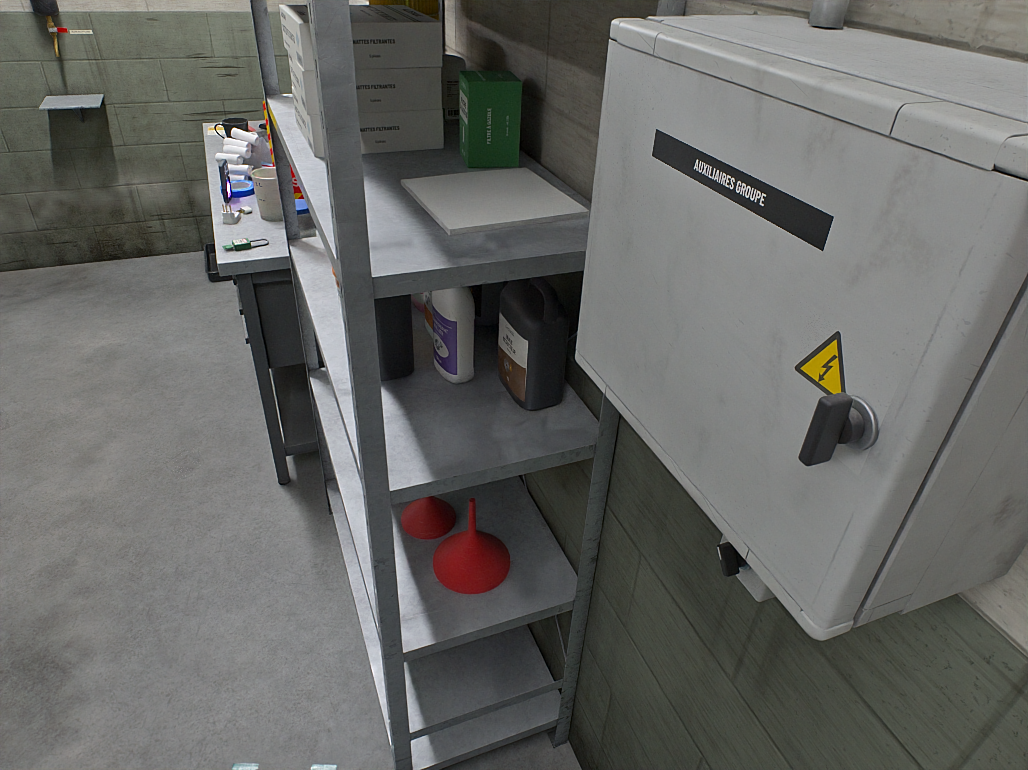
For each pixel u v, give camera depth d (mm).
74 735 1652
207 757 1623
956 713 621
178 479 2387
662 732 1193
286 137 1298
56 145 3390
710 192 507
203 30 3359
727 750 1002
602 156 644
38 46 3159
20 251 3582
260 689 1768
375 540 1070
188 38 3354
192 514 2256
